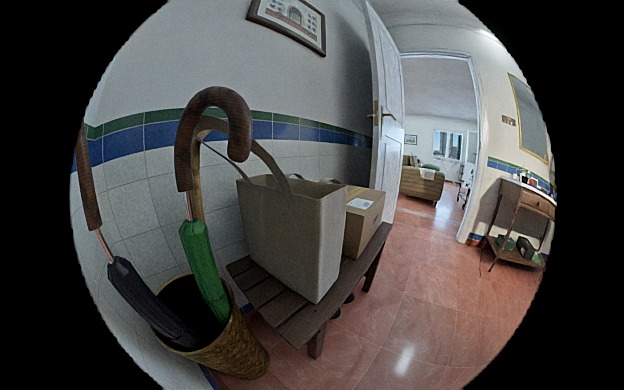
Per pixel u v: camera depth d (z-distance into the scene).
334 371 0.338
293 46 0.439
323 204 0.233
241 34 0.276
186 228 0.153
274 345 0.456
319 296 0.307
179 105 0.247
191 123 0.125
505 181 0.586
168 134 0.249
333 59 0.641
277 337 0.499
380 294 0.733
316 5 0.404
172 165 0.278
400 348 0.385
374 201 0.537
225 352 0.170
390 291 0.742
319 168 0.754
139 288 0.071
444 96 2.380
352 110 0.899
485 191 0.825
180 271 0.320
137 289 0.067
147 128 0.197
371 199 0.559
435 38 0.624
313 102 0.617
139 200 0.216
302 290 0.321
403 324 0.509
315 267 0.265
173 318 0.108
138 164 0.200
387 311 0.611
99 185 0.103
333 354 0.420
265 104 0.448
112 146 0.123
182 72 0.213
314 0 0.376
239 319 0.254
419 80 2.116
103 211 0.118
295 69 0.489
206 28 0.183
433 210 1.923
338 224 0.301
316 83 0.599
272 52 0.388
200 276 0.169
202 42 0.205
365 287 0.758
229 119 0.113
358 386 0.251
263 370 0.306
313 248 0.254
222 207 0.419
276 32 0.357
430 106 3.362
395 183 1.274
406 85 2.530
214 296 0.189
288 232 0.292
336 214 0.287
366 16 0.455
